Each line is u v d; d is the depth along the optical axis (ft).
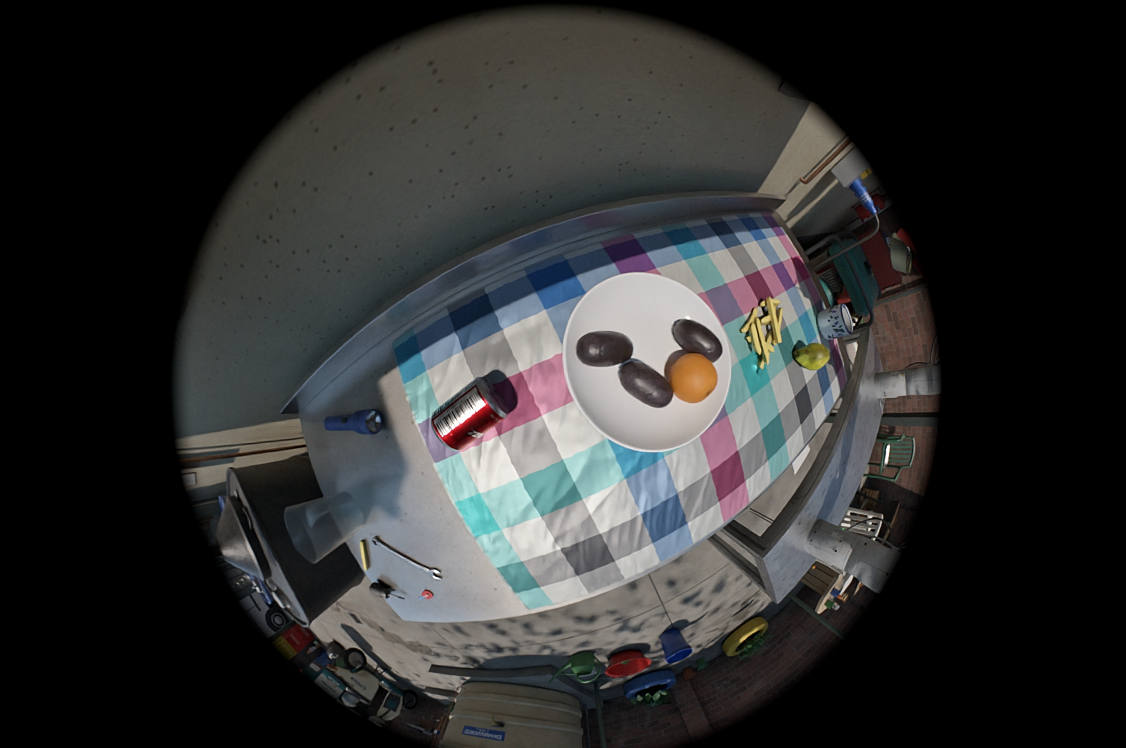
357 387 1.063
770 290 1.076
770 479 0.986
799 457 3.686
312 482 1.358
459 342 1.068
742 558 1.487
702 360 0.811
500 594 0.965
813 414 1.007
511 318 1.072
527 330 1.067
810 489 0.896
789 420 1.010
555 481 1.015
